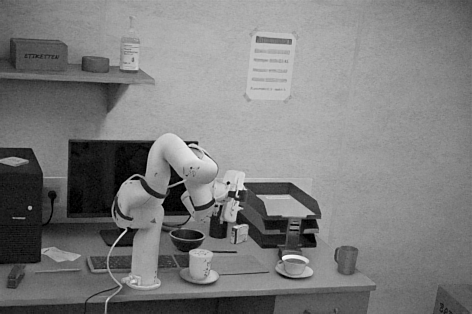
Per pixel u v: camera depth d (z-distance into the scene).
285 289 3.269
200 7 3.637
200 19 3.654
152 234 3.074
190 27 3.652
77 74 3.300
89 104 3.625
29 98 3.539
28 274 3.157
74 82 3.575
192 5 3.624
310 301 3.347
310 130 3.992
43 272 3.185
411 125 4.154
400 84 4.061
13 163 3.190
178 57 3.679
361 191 4.189
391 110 4.092
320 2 3.799
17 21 3.424
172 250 3.543
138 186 2.959
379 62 3.988
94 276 3.200
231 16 3.693
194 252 3.215
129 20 3.562
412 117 4.141
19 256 3.222
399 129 4.140
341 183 4.138
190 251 3.233
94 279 3.172
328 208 4.162
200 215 3.149
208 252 3.227
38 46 3.273
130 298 3.075
